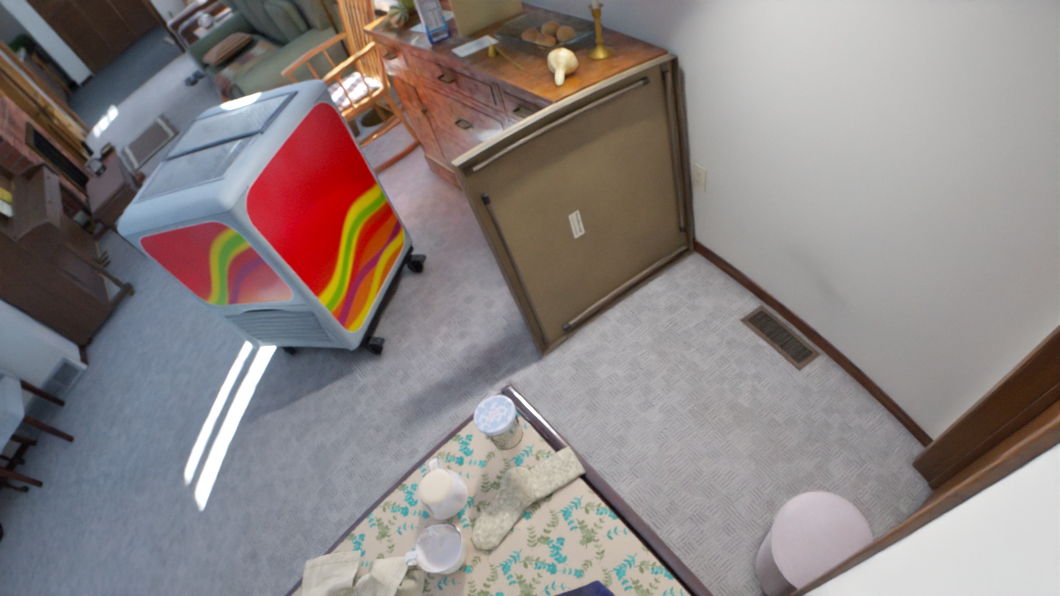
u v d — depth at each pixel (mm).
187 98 2790
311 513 1823
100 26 3111
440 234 2034
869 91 841
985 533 327
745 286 1861
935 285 1171
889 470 1711
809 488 1716
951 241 1019
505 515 951
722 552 1698
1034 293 931
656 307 1875
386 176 2165
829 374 1786
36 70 2724
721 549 1700
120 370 2112
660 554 933
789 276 1633
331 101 1126
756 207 1469
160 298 2185
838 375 1784
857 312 1510
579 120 1149
